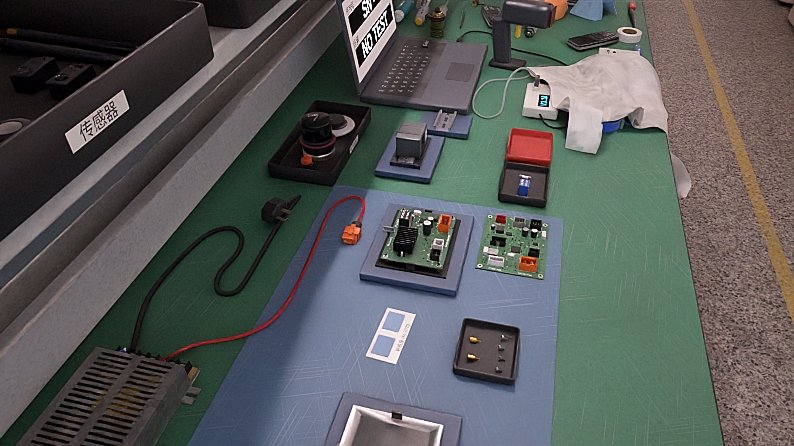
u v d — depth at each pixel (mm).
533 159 1057
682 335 772
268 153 1096
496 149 1111
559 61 1401
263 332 768
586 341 763
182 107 850
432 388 704
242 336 760
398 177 1030
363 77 1247
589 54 1439
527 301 813
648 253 892
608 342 762
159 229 853
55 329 684
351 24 1175
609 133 1158
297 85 1306
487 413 679
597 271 862
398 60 1366
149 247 836
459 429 648
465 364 728
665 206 981
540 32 1543
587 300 818
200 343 749
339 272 854
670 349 754
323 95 1271
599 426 670
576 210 971
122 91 337
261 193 1002
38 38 432
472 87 1265
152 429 639
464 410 682
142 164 938
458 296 819
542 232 913
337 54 1432
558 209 973
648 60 1414
